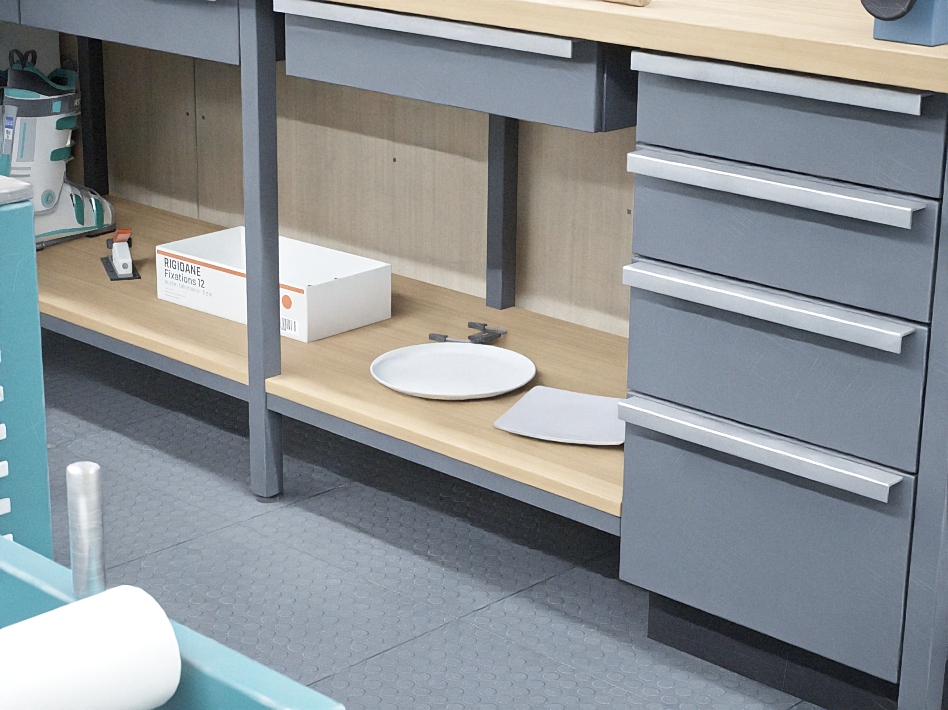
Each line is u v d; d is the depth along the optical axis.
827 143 2.321
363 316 3.452
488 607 2.873
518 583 2.955
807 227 2.367
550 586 2.946
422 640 2.767
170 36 3.146
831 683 2.569
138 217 4.197
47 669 0.718
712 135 2.436
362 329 3.440
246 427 3.594
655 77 2.479
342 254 3.554
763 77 2.323
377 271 3.455
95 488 0.808
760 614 2.550
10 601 0.855
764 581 2.533
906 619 2.391
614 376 3.208
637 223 2.552
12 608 0.855
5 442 1.477
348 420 3.051
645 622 2.831
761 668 2.647
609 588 2.941
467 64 2.702
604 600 2.901
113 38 3.253
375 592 2.918
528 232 3.572
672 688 2.638
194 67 4.146
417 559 3.035
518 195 3.569
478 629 2.803
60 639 0.729
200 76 4.135
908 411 2.323
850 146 2.300
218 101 4.111
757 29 2.297
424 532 3.137
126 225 4.129
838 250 2.343
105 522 3.160
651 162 2.470
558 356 3.306
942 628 2.383
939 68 2.129
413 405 3.059
